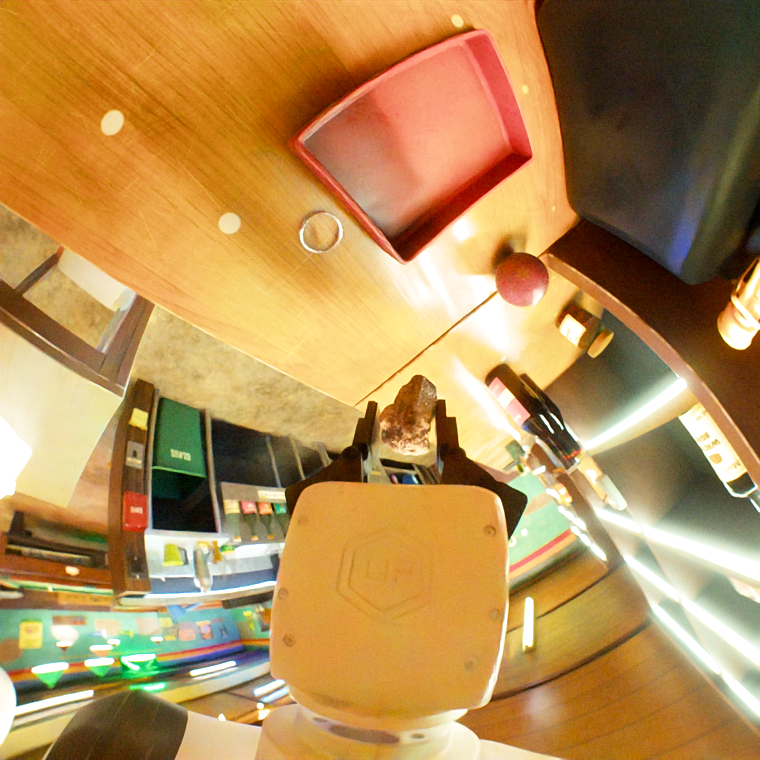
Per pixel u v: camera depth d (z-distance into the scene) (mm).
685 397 170
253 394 1476
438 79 104
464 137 145
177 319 945
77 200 66
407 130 131
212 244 139
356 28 66
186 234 126
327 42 70
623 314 221
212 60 55
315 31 62
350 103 106
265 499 1259
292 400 1671
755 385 86
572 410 703
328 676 50
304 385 1621
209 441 1231
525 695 727
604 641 780
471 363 405
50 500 213
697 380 142
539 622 1683
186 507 1215
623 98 70
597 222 207
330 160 131
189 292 153
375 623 66
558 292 374
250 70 70
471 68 99
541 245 273
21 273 350
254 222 143
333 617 69
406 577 80
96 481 1254
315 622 68
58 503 229
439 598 71
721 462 140
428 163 154
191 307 161
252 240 151
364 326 253
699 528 227
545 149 171
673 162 74
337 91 99
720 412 117
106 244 97
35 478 172
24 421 129
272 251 163
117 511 618
